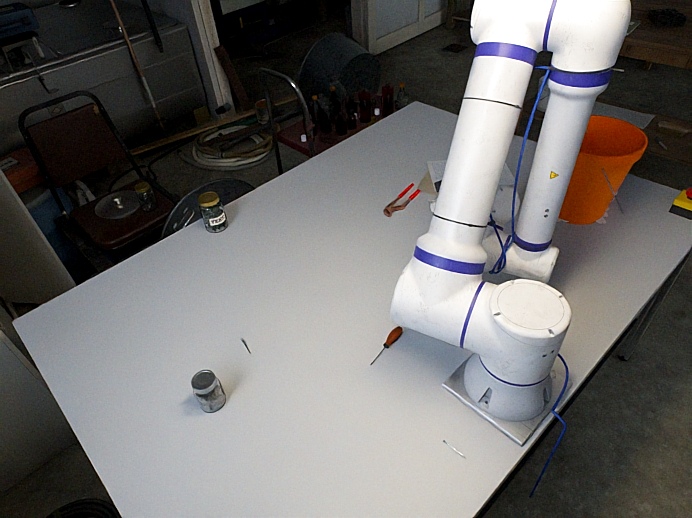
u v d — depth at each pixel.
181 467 1.093
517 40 0.902
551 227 1.143
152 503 1.041
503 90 0.925
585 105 0.947
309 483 1.043
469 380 1.137
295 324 1.370
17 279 2.479
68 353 1.361
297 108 3.969
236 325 1.385
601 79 0.904
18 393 1.794
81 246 2.305
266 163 3.641
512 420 1.092
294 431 1.133
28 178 2.447
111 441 1.154
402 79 4.535
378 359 1.260
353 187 1.841
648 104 3.804
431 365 1.234
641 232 1.529
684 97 3.834
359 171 1.918
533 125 3.721
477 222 0.999
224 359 1.301
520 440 1.060
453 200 0.996
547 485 1.806
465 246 1.007
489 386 1.080
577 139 0.996
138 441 1.148
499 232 1.265
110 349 1.359
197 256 1.621
